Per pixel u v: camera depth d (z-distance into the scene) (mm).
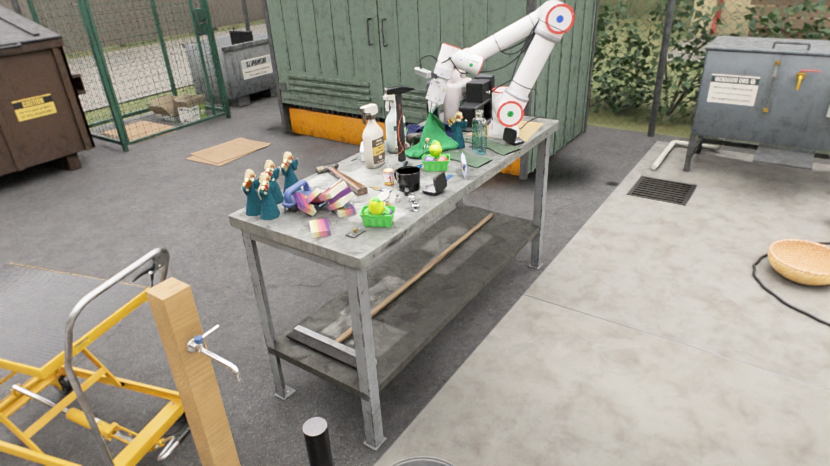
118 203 4333
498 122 2605
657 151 4791
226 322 2888
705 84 4042
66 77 4744
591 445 2091
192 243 3684
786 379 2345
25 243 3797
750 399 2256
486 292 3021
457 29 4161
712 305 2823
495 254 2840
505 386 2384
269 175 2007
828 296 2845
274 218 1962
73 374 1656
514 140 2500
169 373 2559
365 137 2288
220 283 3227
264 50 6847
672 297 2900
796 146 3881
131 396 2437
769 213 3681
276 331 2801
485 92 2763
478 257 2821
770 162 3747
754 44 3938
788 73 3735
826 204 3759
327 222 1871
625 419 2194
